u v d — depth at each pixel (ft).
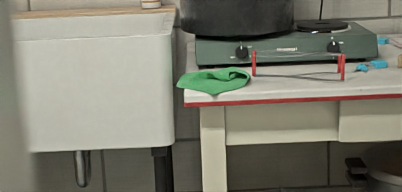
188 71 5.854
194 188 7.807
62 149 5.669
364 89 5.042
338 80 5.220
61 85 5.519
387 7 7.293
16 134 0.942
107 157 7.697
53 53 5.447
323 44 5.861
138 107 5.577
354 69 5.646
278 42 5.863
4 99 0.891
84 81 5.512
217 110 5.191
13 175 0.918
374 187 6.284
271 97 5.050
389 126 5.209
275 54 5.857
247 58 5.855
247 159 7.724
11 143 0.915
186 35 7.347
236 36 6.000
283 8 5.896
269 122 5.255
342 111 5.173
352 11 7.299
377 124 5.203
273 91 5.046
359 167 6.277
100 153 7.693
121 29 6.857
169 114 5.629
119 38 5.420
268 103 5.062
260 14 5.758
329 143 7.701
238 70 5.436
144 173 7.752
